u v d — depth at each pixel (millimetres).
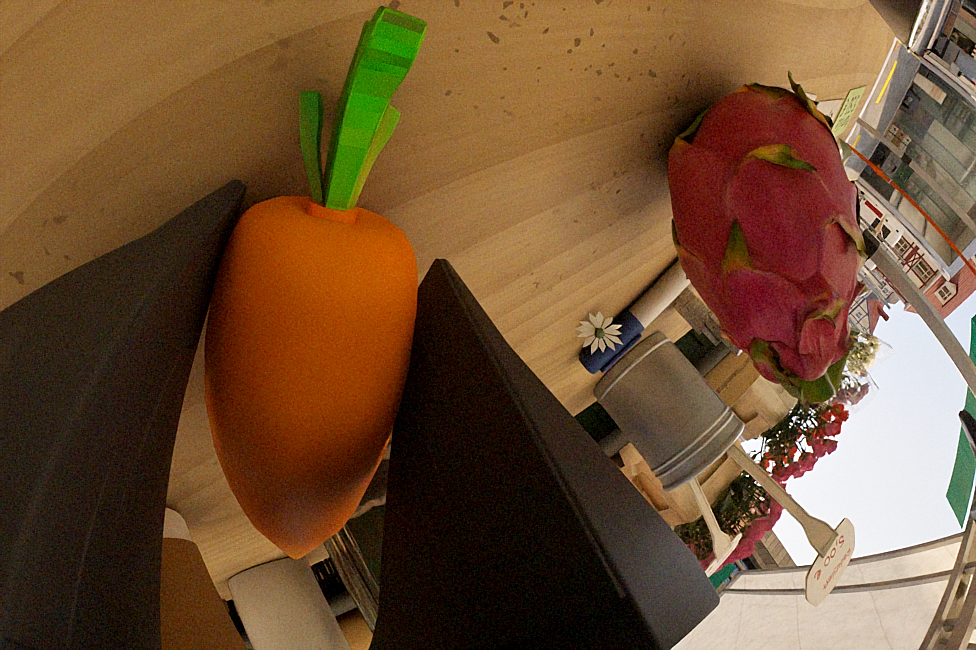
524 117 83
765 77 119
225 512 149
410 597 59
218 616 97
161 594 83
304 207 59
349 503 74
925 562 665
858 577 1033
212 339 53
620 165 117
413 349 77
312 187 56
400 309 59
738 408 991
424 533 60
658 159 126
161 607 80
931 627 372
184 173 50
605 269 173
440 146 78
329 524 73
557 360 234
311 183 56
